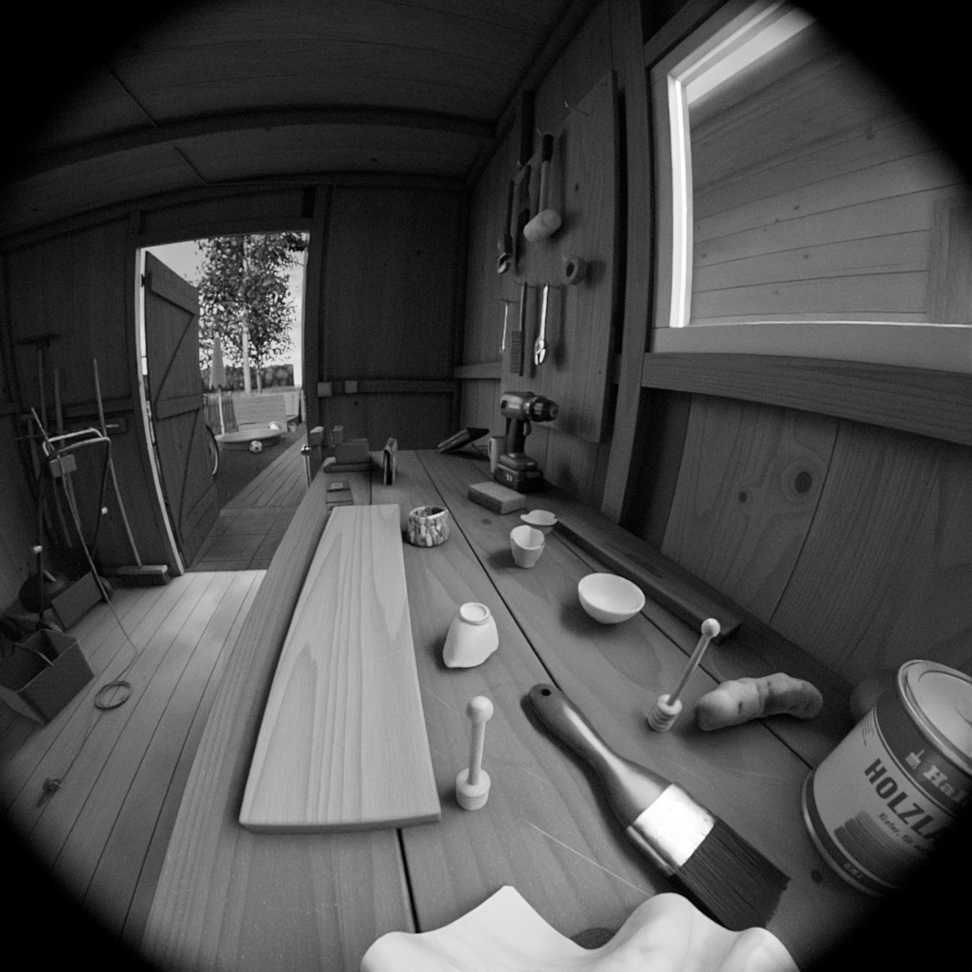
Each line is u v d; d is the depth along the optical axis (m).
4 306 0.739
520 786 0.172
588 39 0.429
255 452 4.716
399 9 0.411
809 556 0.297
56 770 0.444
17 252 0.693
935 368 0.142
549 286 0.689
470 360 1.619
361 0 0.367
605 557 0.461
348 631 0.280
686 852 0.109
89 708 0.680
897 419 0.177
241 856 0.103
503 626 0.335
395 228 1.438
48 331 0.923
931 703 0.076
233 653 0.250
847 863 0.074
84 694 0.718
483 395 1.457
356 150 1.054
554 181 0.637
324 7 0.366
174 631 1.185
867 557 0.228
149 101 0.454
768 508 0.353
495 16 0.449
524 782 0.175
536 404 0.678
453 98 0.793
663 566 0.457
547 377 0.800
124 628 1.098
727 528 0.418
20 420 0.952
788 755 0.159
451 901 0.103
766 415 0.346
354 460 0.868
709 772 0.165
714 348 0.385
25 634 0.815
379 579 0.366
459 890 0.109
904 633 0.181
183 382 1.754
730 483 0.412
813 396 0.257
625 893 0.102
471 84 0.723
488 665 0.281
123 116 0.456
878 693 0.145
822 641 0.269
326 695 0.209
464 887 0.111
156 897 0.067
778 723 0.189
